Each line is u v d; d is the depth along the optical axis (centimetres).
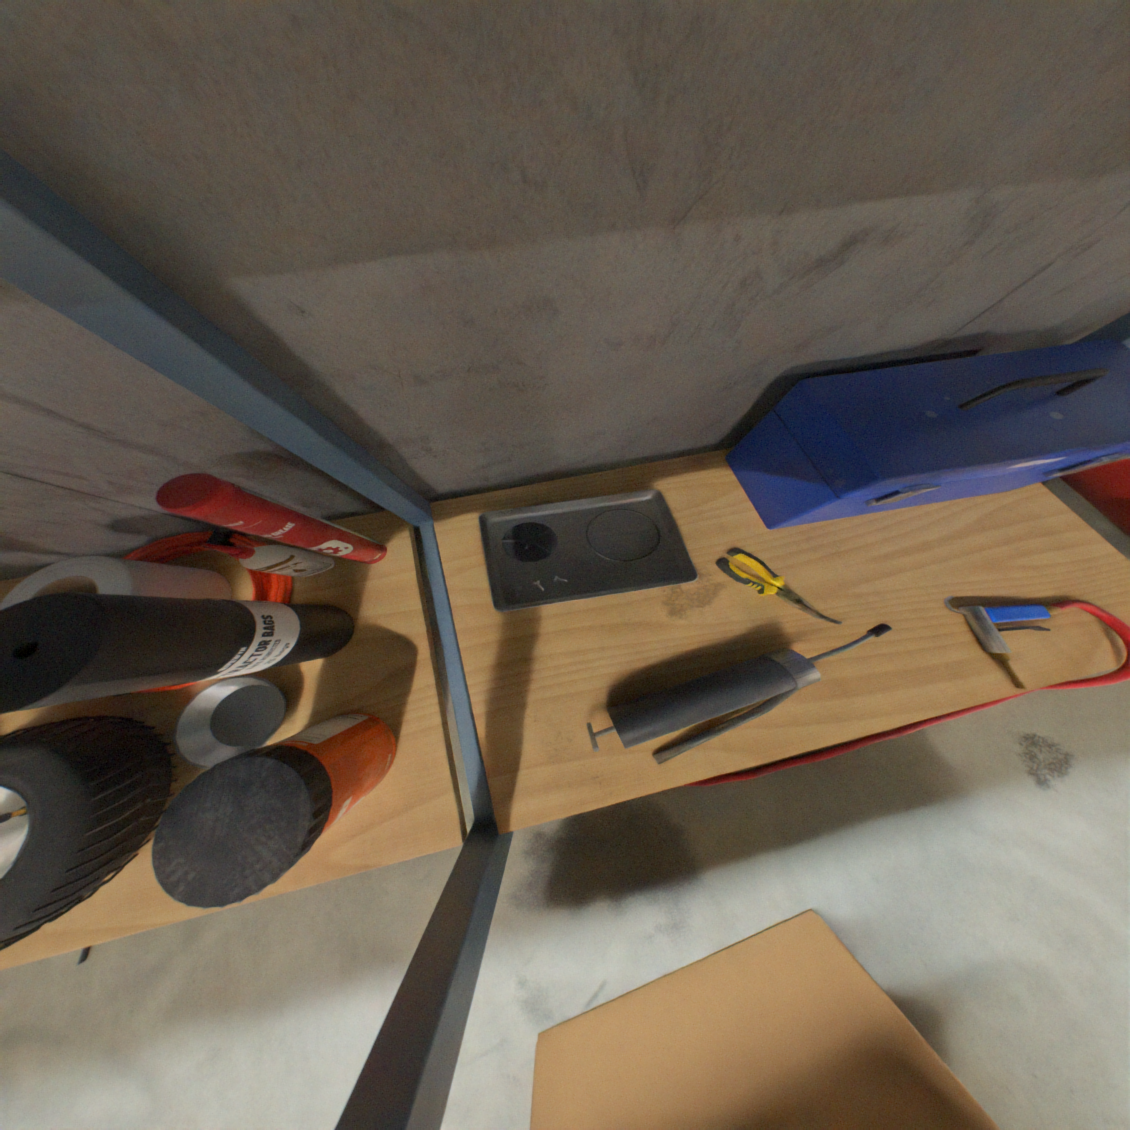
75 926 30.5
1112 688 56.9
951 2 14.7
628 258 22.6
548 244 20.7
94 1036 41.0
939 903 45.7
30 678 18.3
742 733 36.8
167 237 16.7
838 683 38.9
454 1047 18.3
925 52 16.1
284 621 31.6
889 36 15.3
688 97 15.8
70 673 18.4
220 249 17.6
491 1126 38.0
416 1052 16.7
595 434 44.2
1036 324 41.1
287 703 38.2
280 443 26.3
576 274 22.9
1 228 12.1
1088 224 28.0
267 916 45.4
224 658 26.2
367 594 43.6
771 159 18.9
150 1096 39.0
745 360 35.9
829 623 41.8
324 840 33.1
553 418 38.7
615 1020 39.8
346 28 12.3
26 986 42.7
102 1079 39.6
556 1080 36.2
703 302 27.4
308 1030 41.1
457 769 52.4
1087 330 45.2
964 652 40.3
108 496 35.3
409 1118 14.5
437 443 38.6
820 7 14.1
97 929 30.5
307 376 26.3
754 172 19.3
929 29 15.4
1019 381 30.1
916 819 49.6
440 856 48.0
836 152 19.2
